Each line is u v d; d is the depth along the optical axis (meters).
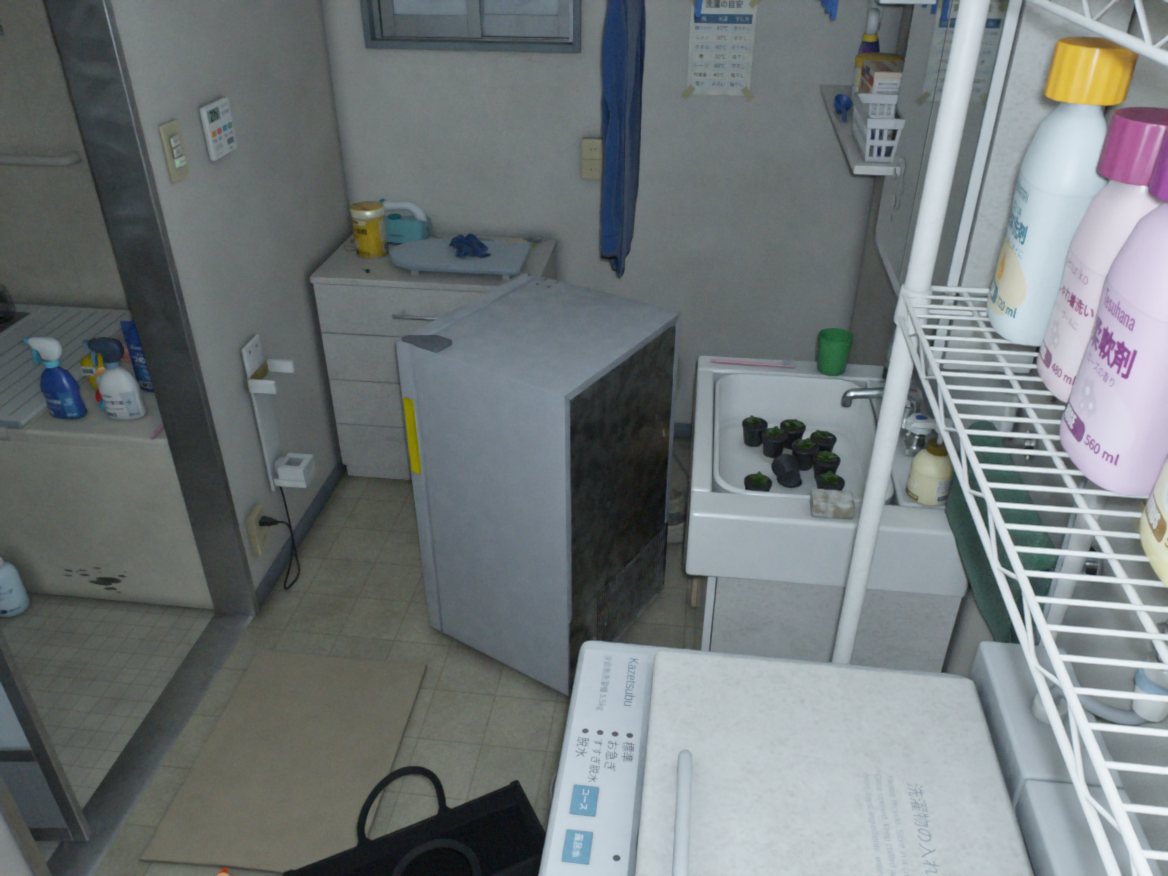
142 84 1.879
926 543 1.565
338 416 2.967
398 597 2.604
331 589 2.632
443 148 2.886
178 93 2.008
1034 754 0.920
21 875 1.679
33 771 1.840
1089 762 0.911
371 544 2.805
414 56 2.753
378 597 2.604
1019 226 0.812
